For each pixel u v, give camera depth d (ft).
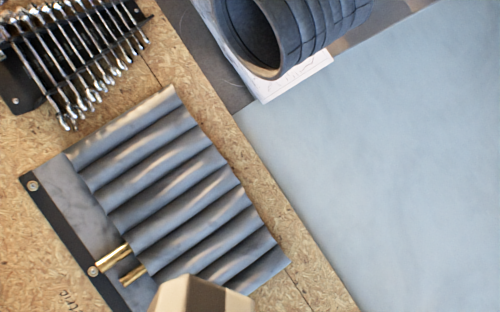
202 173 3.183
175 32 3.330
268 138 3.572
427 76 3.997
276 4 1.983
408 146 3.888
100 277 3.043
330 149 3.699
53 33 3.042
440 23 4.082
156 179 3.143
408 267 3.792
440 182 3.941
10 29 3.041
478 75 4.142
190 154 3.182
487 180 4.071
